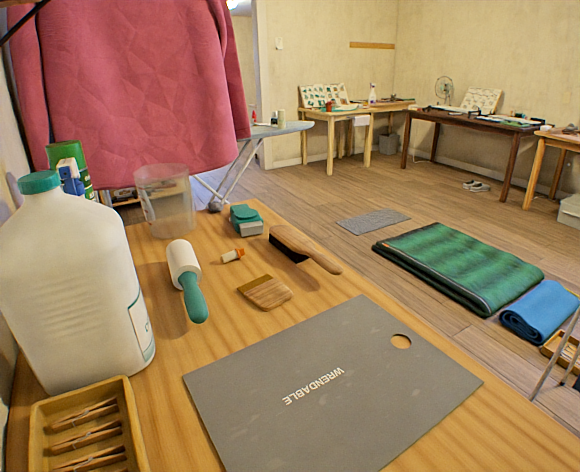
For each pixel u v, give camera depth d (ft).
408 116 13.074
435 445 1.039
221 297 1.803
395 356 1.389
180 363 1.401
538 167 9.245
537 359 4.810
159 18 2.611
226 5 2.950
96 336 1.178
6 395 1.192
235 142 3.269
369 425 1.115
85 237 1.077
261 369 1.353
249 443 1.071
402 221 9.421
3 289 0.975
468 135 13.280
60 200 1.129
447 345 1.439
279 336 1.518
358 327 1.554
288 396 1.235
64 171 1.558
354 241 8.459
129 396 1.138
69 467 0.932
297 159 15.023
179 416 1.174
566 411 3.937
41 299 1.035
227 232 2.508
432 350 1.407
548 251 7.672
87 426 1.102
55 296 1.055
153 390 1.276
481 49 11.795
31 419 1.029
